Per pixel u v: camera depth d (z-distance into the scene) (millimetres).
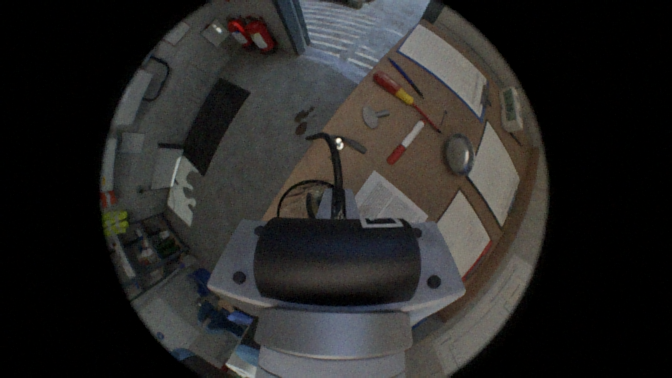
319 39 1047
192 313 1028
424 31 235
